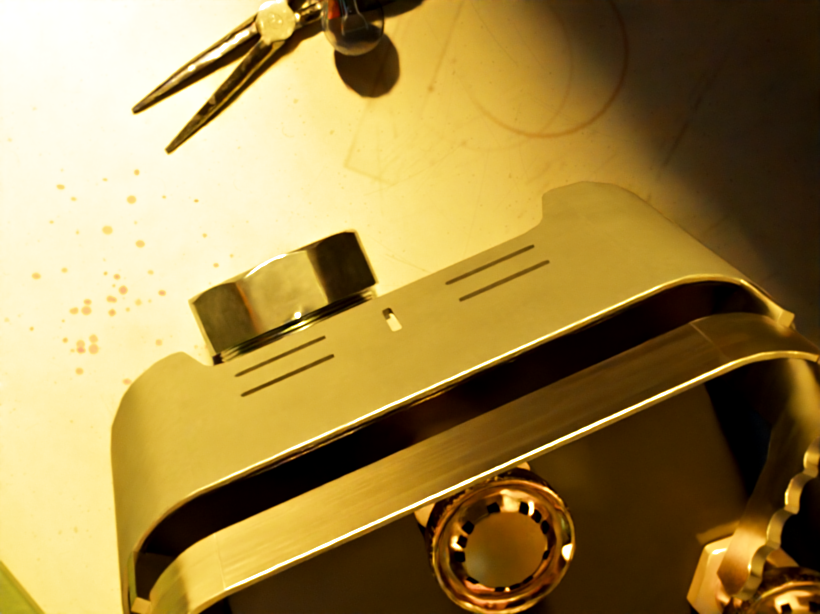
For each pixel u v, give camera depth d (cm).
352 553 25.3
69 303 57.2
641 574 26.6
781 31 60.5
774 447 22.3
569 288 25.6
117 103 57.6
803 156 60.4
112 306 57.3
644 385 22.1
